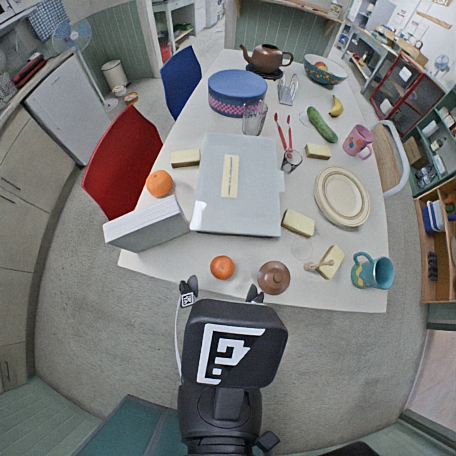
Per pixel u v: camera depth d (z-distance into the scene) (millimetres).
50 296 956
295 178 466
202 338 75
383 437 540
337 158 503
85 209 1175
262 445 55
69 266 1040
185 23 1880
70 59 626
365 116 1726
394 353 934
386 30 1165
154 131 624
